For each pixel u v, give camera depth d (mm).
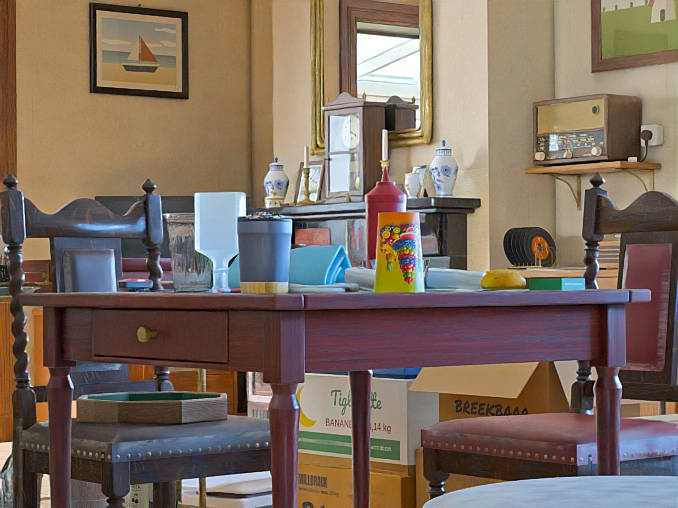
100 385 3734
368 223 3411
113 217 3807
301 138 8180
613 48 7127
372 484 4465
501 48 7219
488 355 2868
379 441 4445
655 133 6905
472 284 3077
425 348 2786
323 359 2663
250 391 7718
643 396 3577
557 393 4076
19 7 8357
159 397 3715
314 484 4663
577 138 7024
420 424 4391
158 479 3368
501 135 7212
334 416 4587
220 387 8467
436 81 7423
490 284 3020
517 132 7267
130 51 8718
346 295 2634
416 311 2776
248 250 2681
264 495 5643
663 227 3581
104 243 3786
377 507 4448
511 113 7248
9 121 8295
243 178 9130
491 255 7168
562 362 4065
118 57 8676
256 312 2670
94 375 3729
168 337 2863
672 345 3529
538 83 7344
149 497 4030
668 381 3527
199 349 2790
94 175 8592
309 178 8012
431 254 7242
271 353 2614
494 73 7193
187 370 8482
